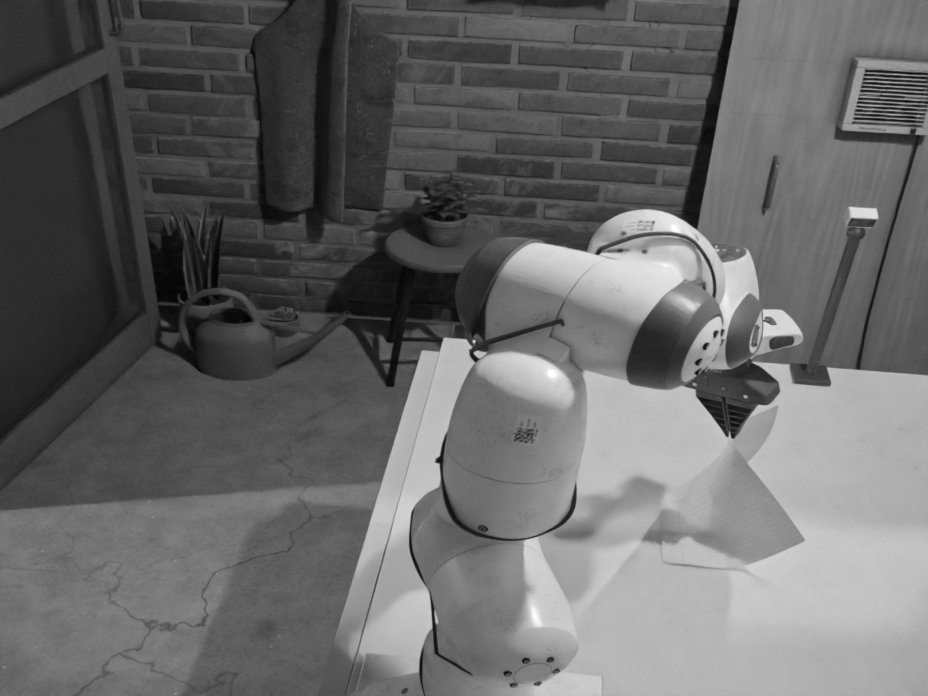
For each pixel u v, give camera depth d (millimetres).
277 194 3135
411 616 1460
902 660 1423
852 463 1780
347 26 2745
